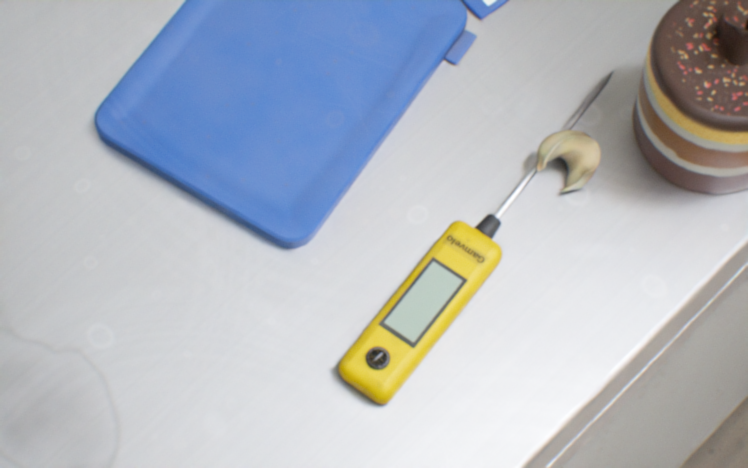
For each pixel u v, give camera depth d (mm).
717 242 1001
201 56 1033
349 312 977
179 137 1010
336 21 1046
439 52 1036
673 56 963
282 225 986
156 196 1004
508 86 1040
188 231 995
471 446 946
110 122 1011
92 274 982
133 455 939
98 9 1055
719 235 1003
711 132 957
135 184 1007
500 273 989
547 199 1010
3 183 1005
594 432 1163
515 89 1039
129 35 1048
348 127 1016
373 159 1017
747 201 1013
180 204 1002
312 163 1006
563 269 991
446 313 960
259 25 1043
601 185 1014
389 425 950
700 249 999
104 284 980
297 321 974
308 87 1026
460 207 1006
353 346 952
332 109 1021
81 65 1039
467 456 944
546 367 966
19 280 980
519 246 997
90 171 1009
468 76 1042
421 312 959
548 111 1034
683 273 992
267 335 970
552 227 1002
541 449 948
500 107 1034
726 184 1003
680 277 991
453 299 964
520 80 1042
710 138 963
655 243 1000
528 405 957
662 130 984
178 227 996
